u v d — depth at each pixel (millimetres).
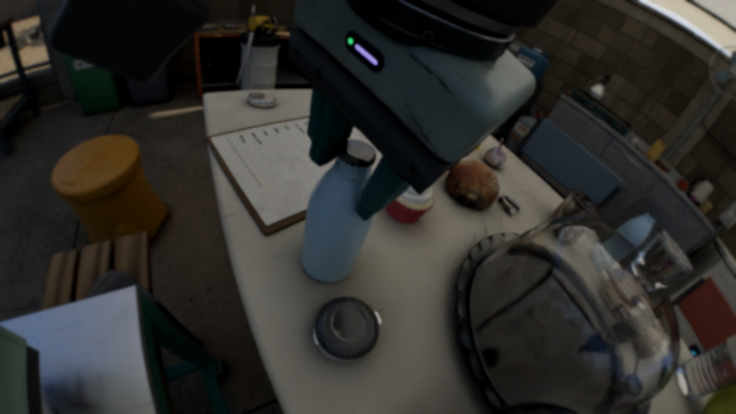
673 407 224
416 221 363
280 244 275
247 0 1708
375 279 279
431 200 340
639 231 380
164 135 1378
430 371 222
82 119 1244
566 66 2248
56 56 1047
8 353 90
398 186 124
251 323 212
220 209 286
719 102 1080
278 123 433
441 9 51
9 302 464
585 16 1872
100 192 602
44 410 113
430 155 85
